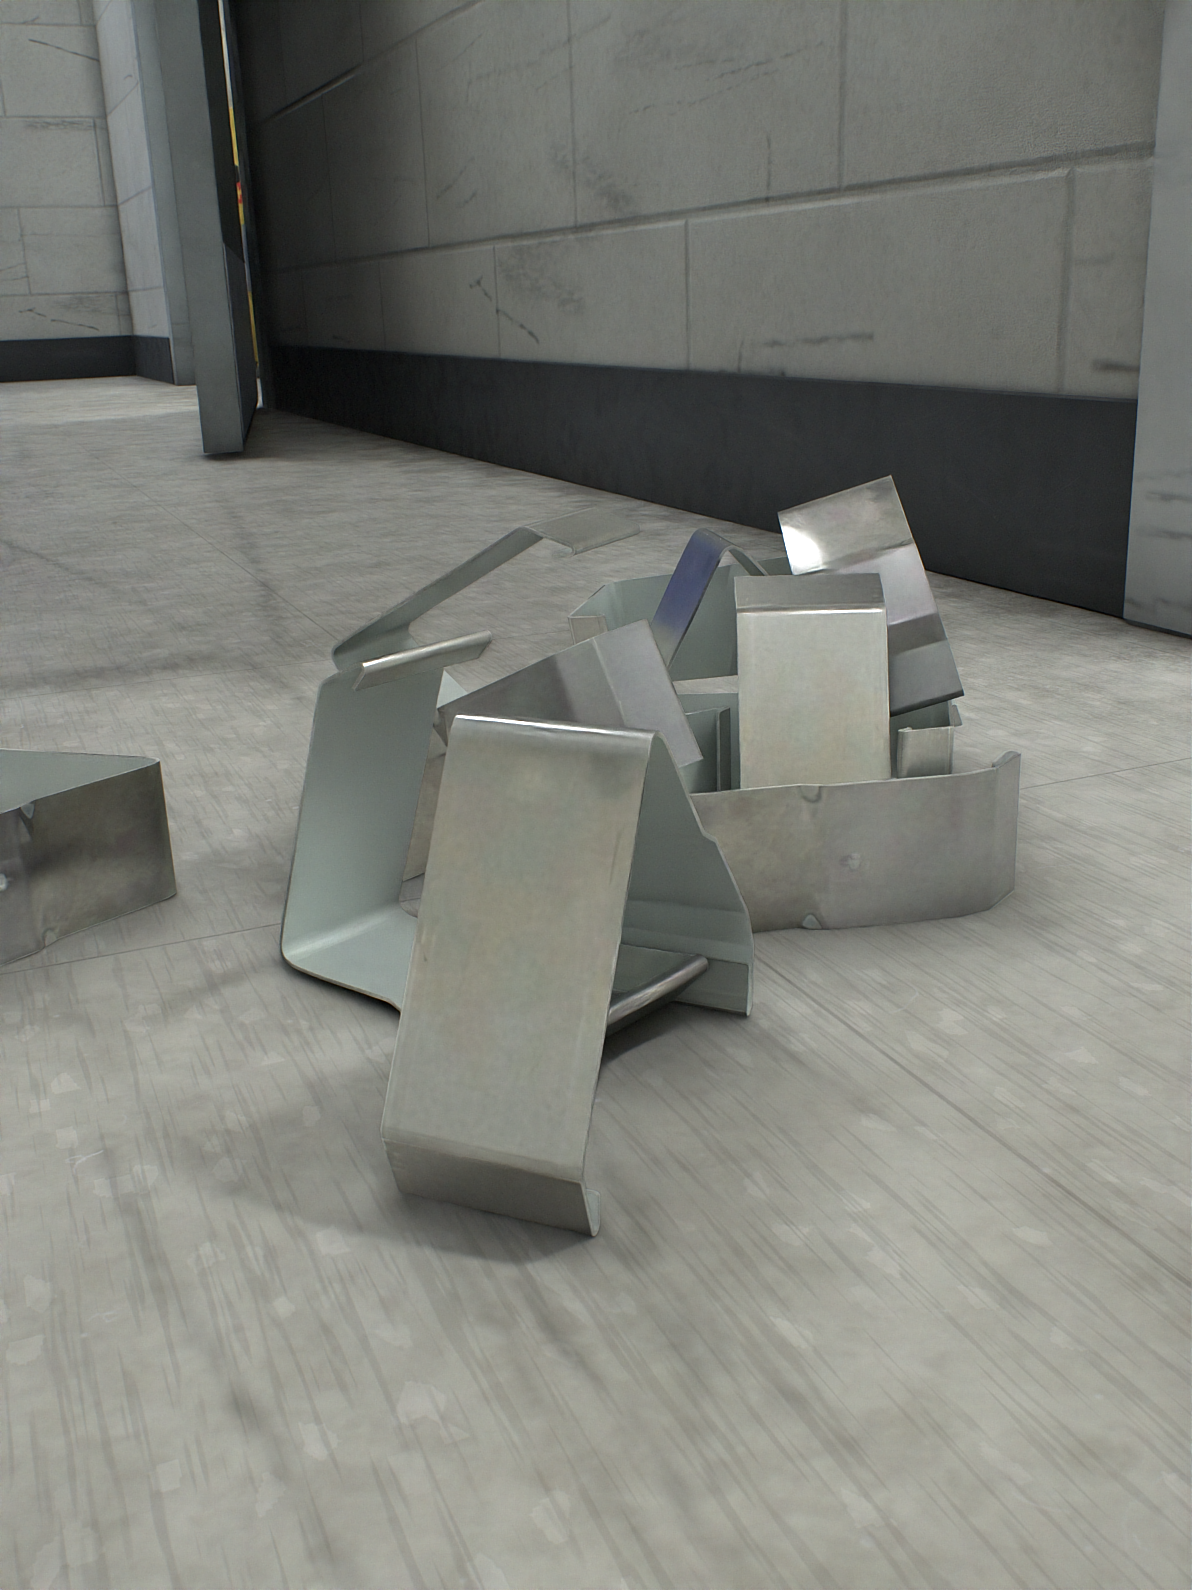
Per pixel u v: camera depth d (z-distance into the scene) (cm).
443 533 107.4
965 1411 22.1
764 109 95.9
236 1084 32.2
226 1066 33.0
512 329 142.3
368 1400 22.8
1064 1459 21.1
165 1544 20.3
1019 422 77.1
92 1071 33.0
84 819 39.7
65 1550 20.2
